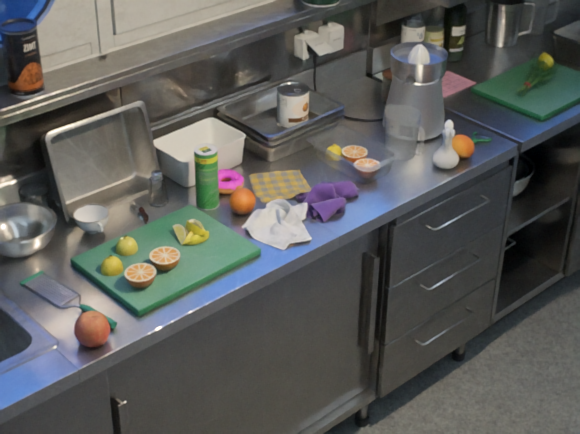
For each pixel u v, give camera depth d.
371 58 3.647
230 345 2.722
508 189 3.339
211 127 3.175
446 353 3.507
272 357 2.909
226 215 2.870
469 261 3.356
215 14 3.100
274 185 3.003
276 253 2.715
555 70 3.681
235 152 3.067
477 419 3.487
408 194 2.979
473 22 3.968
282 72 3.392
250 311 2.721
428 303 3.284
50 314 2.482
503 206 3.362
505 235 3.482
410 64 3.117
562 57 3.791
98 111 2.936
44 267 2.647
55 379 2.285
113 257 2.590
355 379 3.266
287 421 3.096
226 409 2.826
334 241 2.785
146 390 2.563
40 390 2.260
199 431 2.782
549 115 3.401
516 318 3.960
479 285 3.470
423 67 3.115
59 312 2.489
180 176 2.979
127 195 2.935
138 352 2.486
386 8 3.545
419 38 3.563
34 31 2.574
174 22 3.004
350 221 2.852
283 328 2.888
